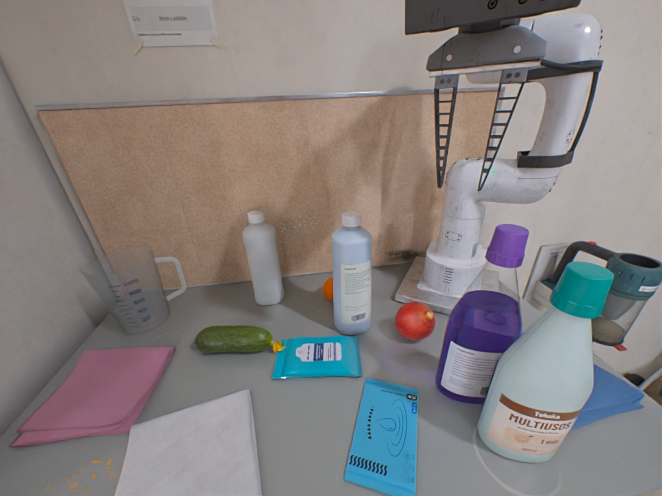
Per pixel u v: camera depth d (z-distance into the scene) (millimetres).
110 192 594
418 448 359
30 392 473
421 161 662
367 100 585
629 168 772
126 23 487
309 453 359
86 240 634
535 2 201
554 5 198
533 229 819
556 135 426
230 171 610
